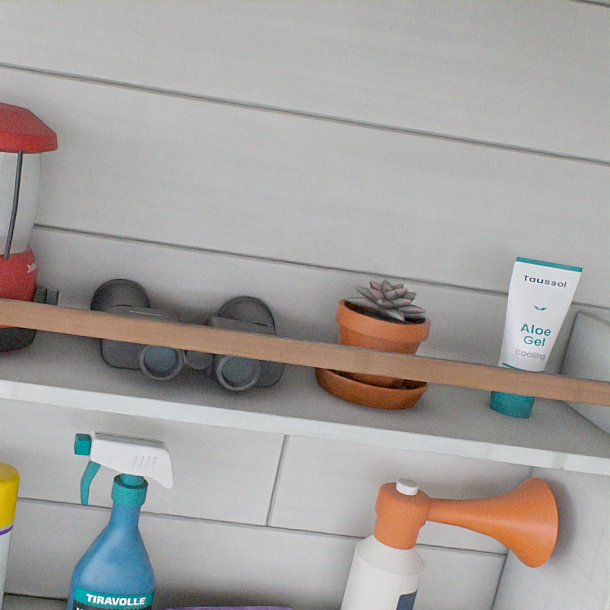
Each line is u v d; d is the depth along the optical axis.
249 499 0.967
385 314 0.823
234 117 0.865
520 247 0.913
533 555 0.886
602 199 0.906
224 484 0.961
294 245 0.900
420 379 0.755
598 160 0.897
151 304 0.906
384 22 0.851
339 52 0.855
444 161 0.887
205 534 0.974
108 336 0.730
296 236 0.897
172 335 0.733
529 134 0.885
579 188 0.902
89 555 0.876
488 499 0.903
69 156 0.865
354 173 0.885
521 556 0.901
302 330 0.922
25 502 0.953
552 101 0.878
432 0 0.848
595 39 0.866
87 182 0.872
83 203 0.877
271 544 0.982
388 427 0.771
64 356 0.816
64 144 0.862
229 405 0.762
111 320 0.727
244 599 0.997
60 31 0.836
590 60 0.870
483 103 0.875
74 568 0.890
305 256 0.903
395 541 0.885
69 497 0.954
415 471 0.970
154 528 0.969
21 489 0.949
